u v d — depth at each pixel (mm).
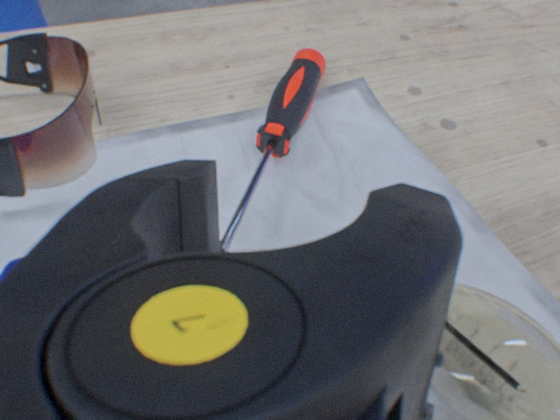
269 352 69
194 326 73
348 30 428
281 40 410
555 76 411
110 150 314
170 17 417
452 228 111
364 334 73
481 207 313
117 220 104
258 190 305
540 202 320
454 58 415
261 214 293
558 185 331
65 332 72
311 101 330
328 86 377
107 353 68
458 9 467
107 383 63
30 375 64
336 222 294
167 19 415
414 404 104
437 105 374
